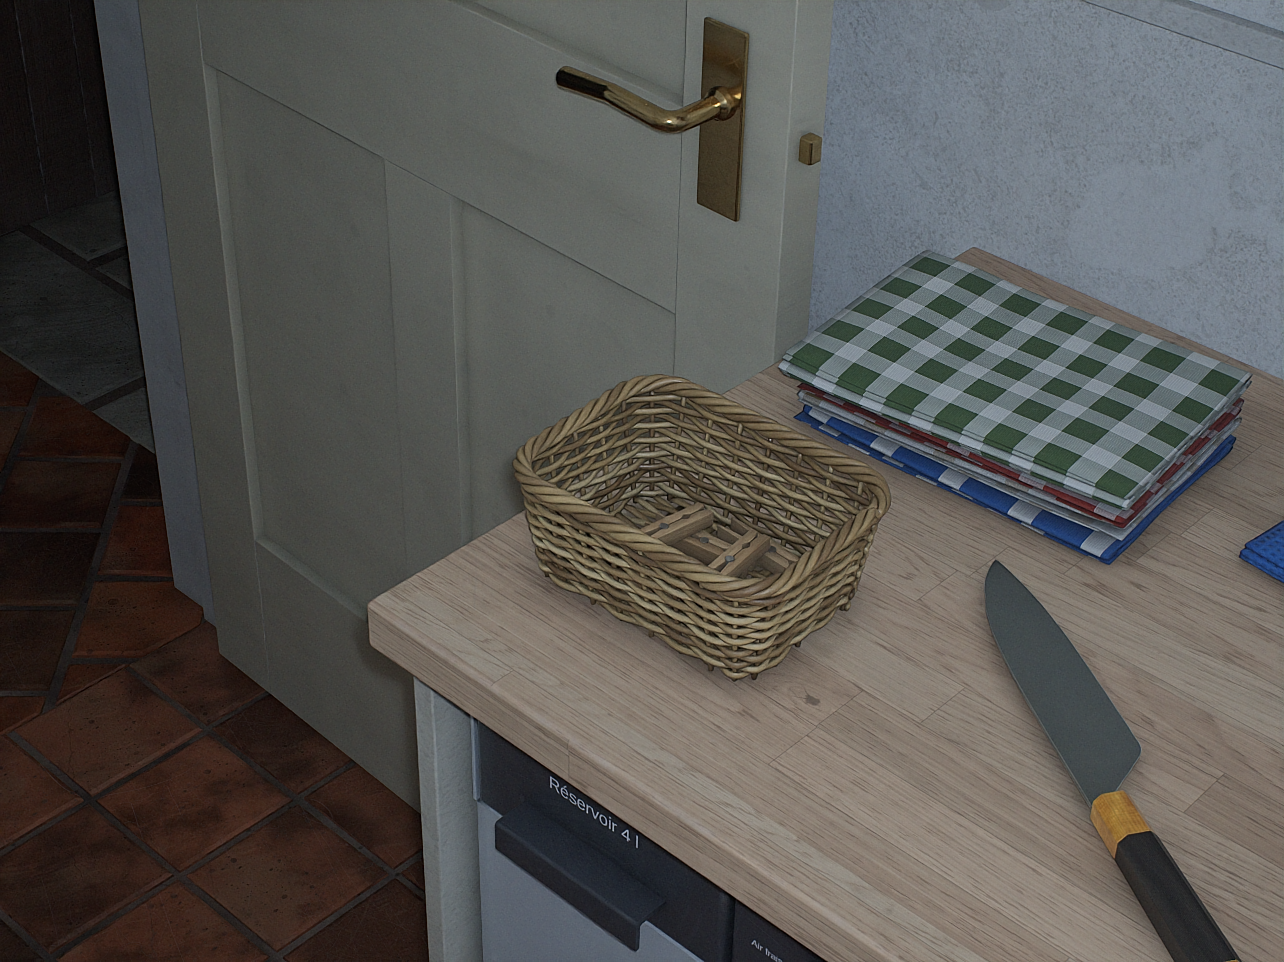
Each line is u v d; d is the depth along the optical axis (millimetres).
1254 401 1434
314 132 1971
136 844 2323
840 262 1753
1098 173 1533
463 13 1714
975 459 1311
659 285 1673
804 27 1459
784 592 1134
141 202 2333
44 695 2523
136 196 2335
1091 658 1211
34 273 3319
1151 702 1181
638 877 1259
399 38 1791
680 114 1498
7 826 2338
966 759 1140
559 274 1786
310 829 2344
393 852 2318
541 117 1695
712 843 1092
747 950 1209
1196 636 1229
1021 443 1293
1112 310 1528
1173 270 1523
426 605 1238
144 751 2441
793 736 1152
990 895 1060
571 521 1192
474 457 1999
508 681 1184
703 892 1216
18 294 3266
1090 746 1135
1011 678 1195
